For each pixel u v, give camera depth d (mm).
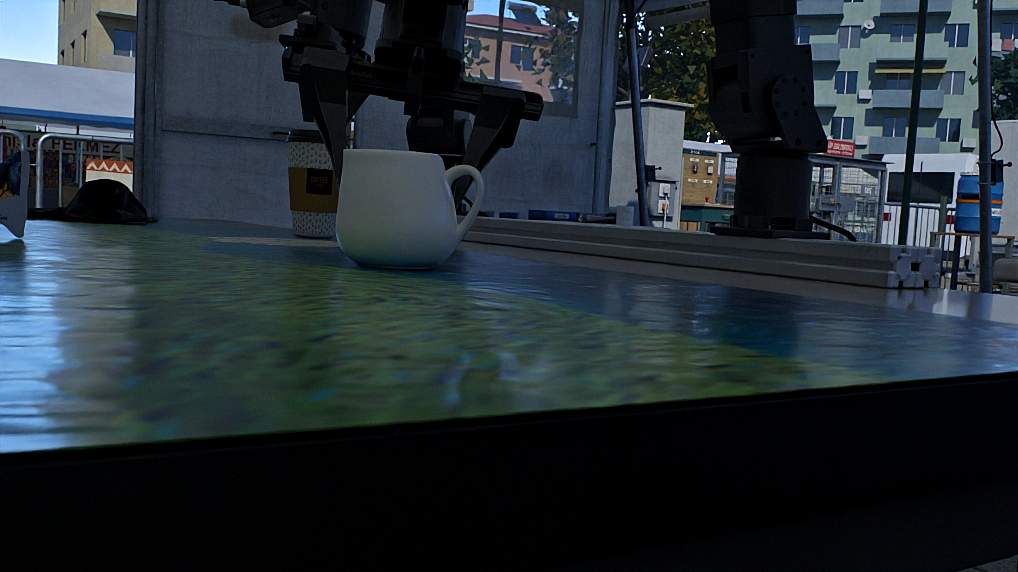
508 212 4385
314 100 624
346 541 165
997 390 272
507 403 188
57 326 258
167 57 3872
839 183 7885
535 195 4936
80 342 233
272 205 4170
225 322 286
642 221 5249
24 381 183
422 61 604
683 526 209
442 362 234
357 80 618
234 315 304
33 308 293
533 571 201
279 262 570
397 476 170
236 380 196
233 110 4038
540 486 187
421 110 1237
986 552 296
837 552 256
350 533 166
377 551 169
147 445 147
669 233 847
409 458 171
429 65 623
